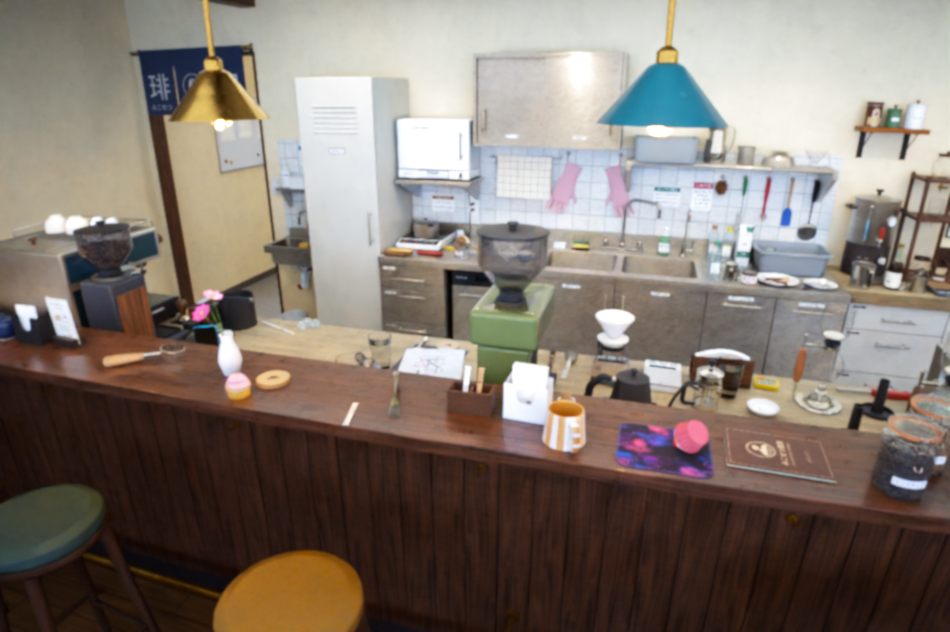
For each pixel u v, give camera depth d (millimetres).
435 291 3468
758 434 1332
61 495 1590
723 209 3409
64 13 3599
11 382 2105
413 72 3639
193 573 2191
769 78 3116
